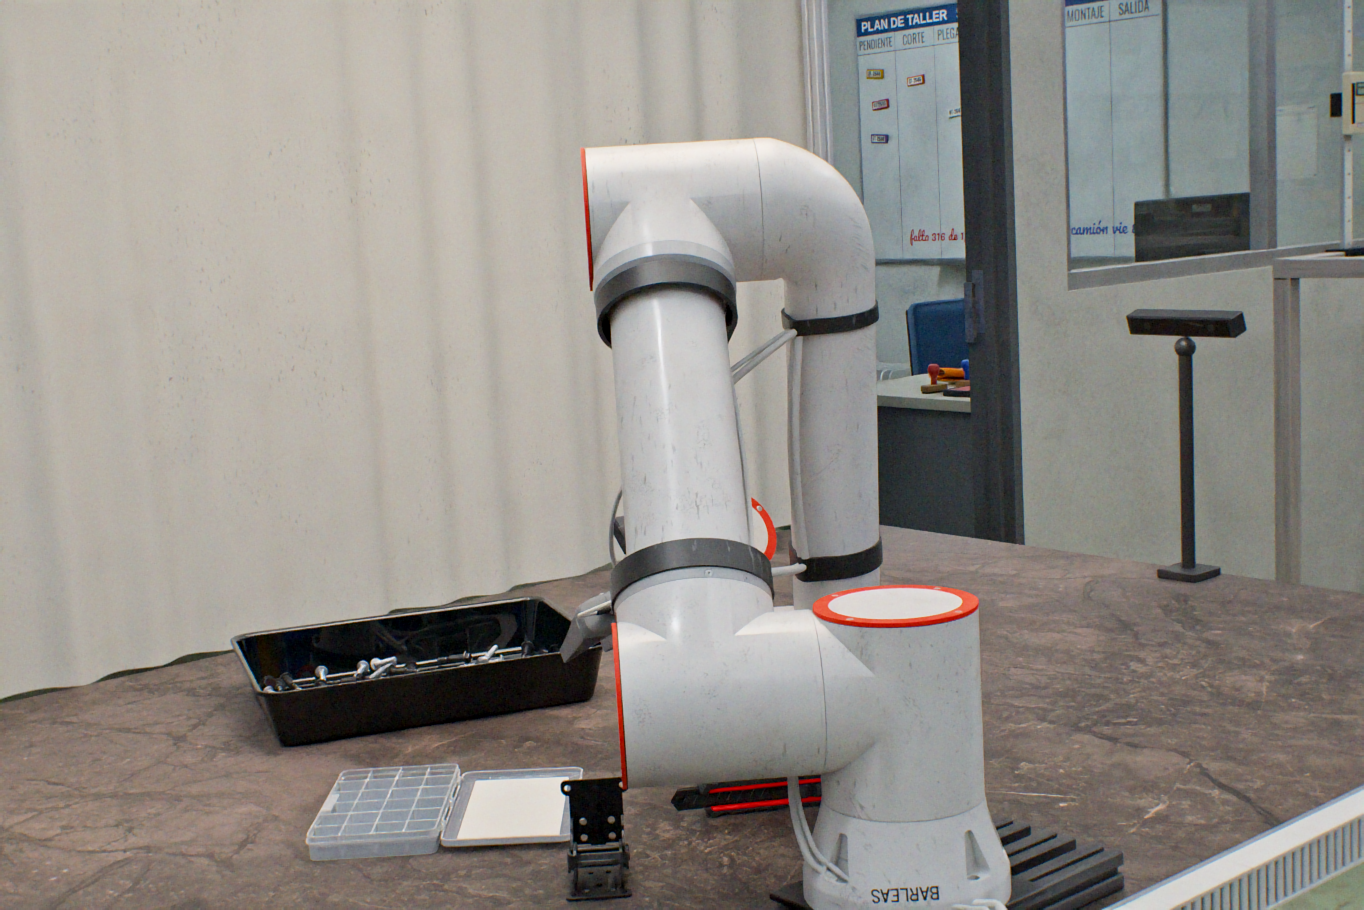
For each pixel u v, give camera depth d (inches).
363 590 94.49
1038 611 88.57
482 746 71.65
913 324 208.25
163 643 88.04
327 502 93.28
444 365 97.43
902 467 172.57
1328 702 71.01
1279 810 59.50
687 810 62.81
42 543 83.85
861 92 255.60
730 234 55.96
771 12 110.70
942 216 247.09
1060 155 147.43
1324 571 178.35
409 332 95.40
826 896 49.24
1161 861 55.70
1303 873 57.20
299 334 91.74
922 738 47.98
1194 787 62.17
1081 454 152.32
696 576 49.14
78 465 84.65
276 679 81.12
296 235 91.12
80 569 84.65
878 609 49.10
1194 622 84.68
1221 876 54.56
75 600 84.43
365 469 94.33
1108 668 77.69
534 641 86.33
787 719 47.67
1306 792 61.04
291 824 63.73
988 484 148.80
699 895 55.12
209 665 87.34
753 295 111.19
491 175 98.47
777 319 113.27
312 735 73.09
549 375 101.37
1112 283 154.40
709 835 60.23
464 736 73.15
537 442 101.42
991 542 106.02
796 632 48.54
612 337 55.18
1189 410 92.63
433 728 74.53
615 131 103.48
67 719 79.14
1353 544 181.43
